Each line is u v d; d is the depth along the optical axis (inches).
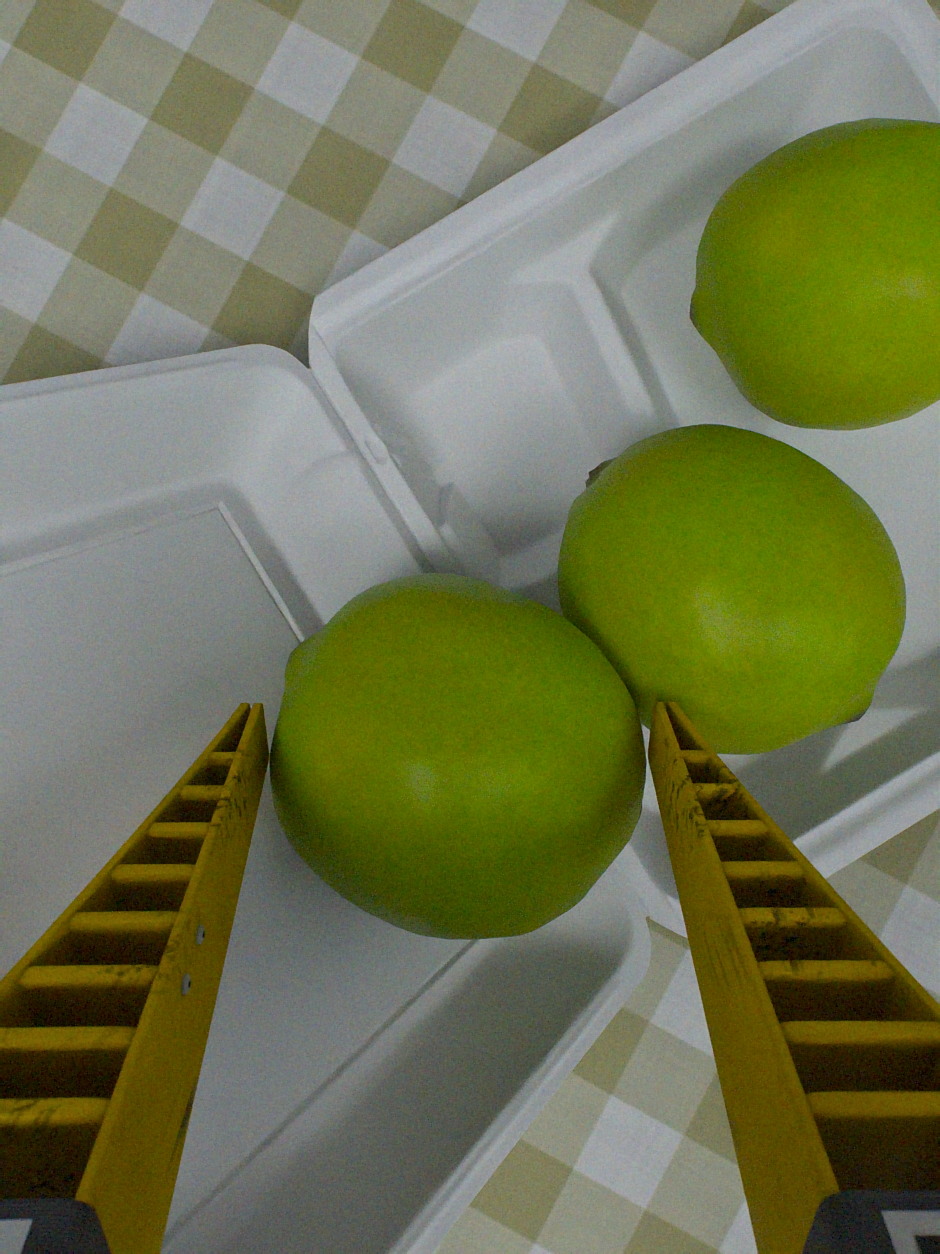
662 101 9.10
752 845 5.93
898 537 10.10
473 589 7.01
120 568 7.87
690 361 10.19
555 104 10.40
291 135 10.40
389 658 6.47
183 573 8.22
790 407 8.64
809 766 9.47
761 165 8.51
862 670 7.13
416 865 6.37
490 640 6.55
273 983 7.24
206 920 5.52
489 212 9.07
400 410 10.15
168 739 7.52
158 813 5.94
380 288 9.07
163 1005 4.72
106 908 5.49
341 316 9.07
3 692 6.90
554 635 6.88
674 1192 9.93
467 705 6.31
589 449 10.15
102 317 10.33
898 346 7.91
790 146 8.45
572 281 9.57
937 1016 4.62
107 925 5.16
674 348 10.19
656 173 9.44
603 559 7.41
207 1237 6.42
